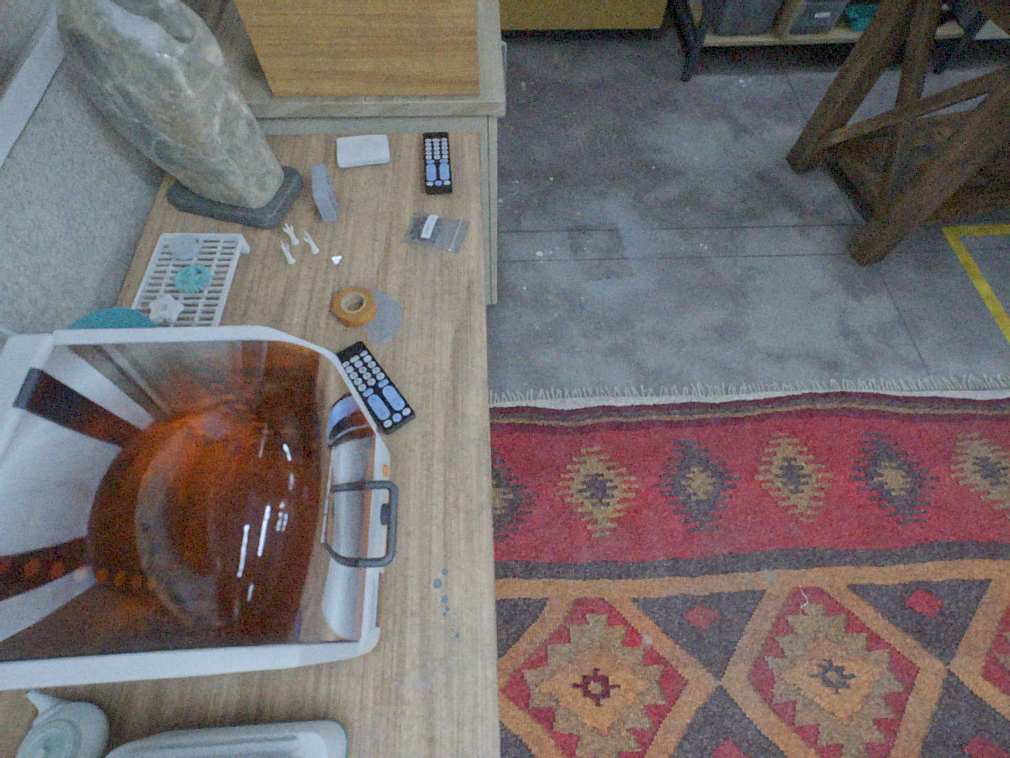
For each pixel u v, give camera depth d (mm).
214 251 776
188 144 710
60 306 703
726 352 1609
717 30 2116
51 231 694
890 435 1482
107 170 799
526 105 2155
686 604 1264
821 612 1261
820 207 1908
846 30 2156
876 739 1146
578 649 1214
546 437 1461
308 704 535
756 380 1565
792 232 1848
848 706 1173
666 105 2171
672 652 1215
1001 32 2137
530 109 2143
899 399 1537
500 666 1194
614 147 2043
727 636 1232
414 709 535
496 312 1664
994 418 1512
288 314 761
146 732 523
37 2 694
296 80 933
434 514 629
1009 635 1249
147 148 743
